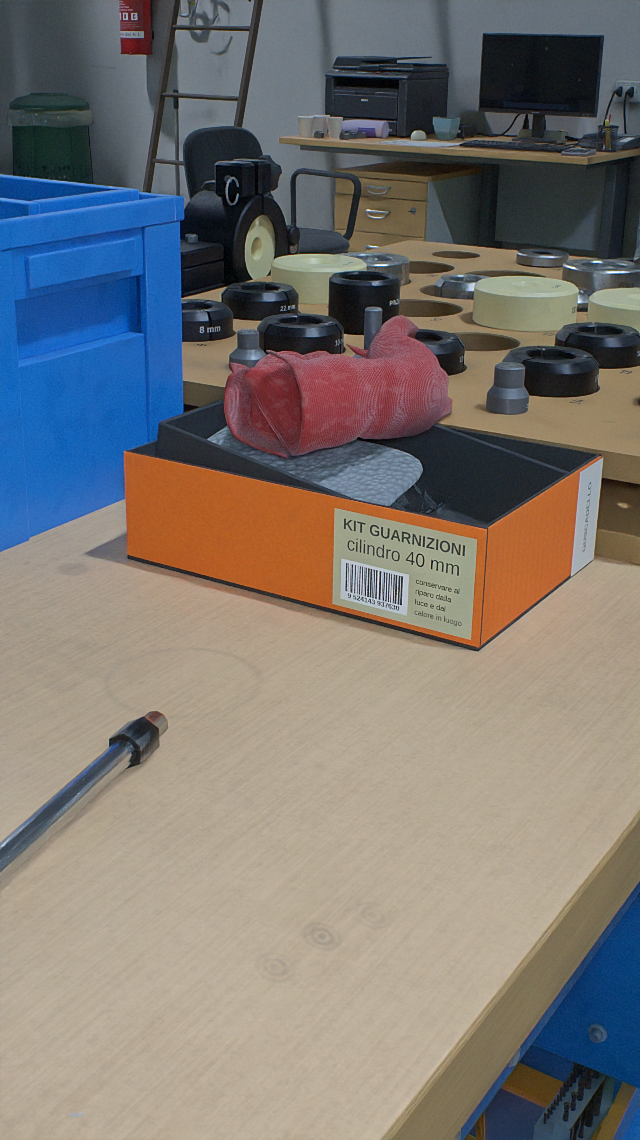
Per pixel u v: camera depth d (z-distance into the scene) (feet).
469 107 20.334
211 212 4.562
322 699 2.178
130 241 2.882
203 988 1.520
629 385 3.219
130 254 2.890
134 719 1.995
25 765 1.968
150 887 1.696
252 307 3.842
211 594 2.570
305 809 1.871
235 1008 1.490
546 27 19.370
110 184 24.331
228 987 1.522
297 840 1.799
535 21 19.428
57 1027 1.457
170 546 2.661
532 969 1.605
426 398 2.639
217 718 2.112
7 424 2.694
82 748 2.017
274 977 1.540
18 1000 1.496
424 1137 1.410
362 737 2.064
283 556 2.519
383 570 2.407
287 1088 1.379
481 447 2.794
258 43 21.901
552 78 18.801
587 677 2.269
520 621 2.479
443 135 19.101
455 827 1.836
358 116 19.646
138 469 2.646
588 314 3.731
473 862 1.759
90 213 2.765
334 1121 1.339
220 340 3.597
